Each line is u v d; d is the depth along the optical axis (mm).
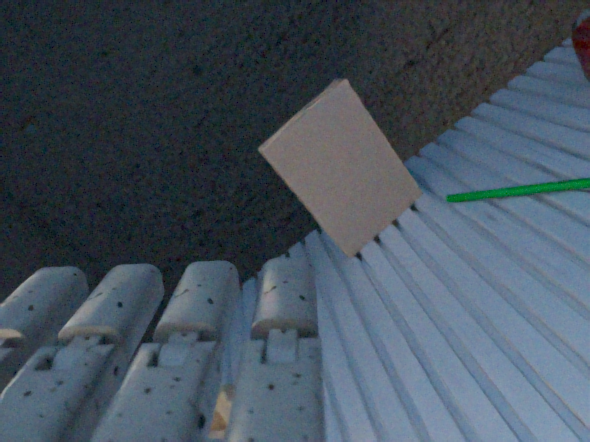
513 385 349
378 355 457
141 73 1027
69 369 81
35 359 84
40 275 116
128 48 1007
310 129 540
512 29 1112
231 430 67
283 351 85
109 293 105
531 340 367
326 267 629
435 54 1106
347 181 573
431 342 426
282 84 1083
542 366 346
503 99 659
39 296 106
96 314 98
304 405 70
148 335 1277
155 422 68
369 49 1077
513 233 461
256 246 1258
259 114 1104
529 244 438
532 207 471
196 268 114
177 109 1069
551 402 335
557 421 312
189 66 1035
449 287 479
